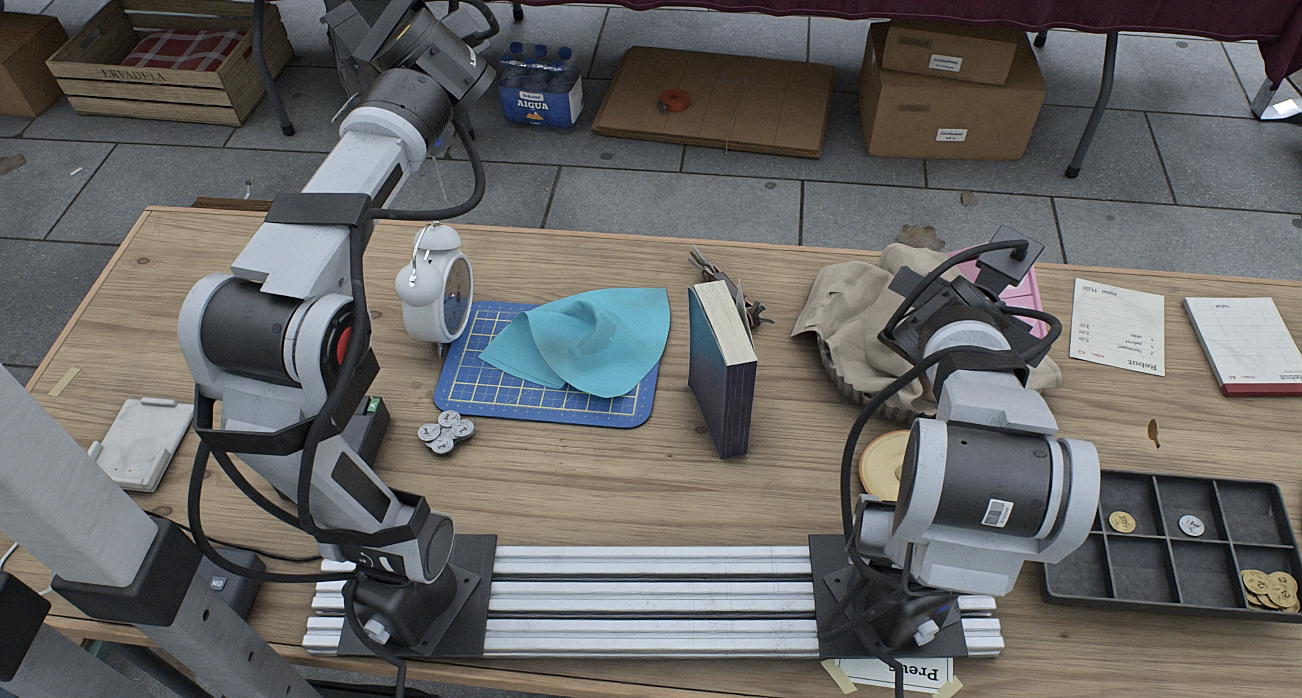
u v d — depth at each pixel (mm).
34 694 638
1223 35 1922
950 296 721
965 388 555
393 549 752
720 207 2353
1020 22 1948
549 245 1242
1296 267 2196
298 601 926
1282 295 1167
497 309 1166
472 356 1119
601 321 1094
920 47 2245
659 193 2390
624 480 1011
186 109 2568
